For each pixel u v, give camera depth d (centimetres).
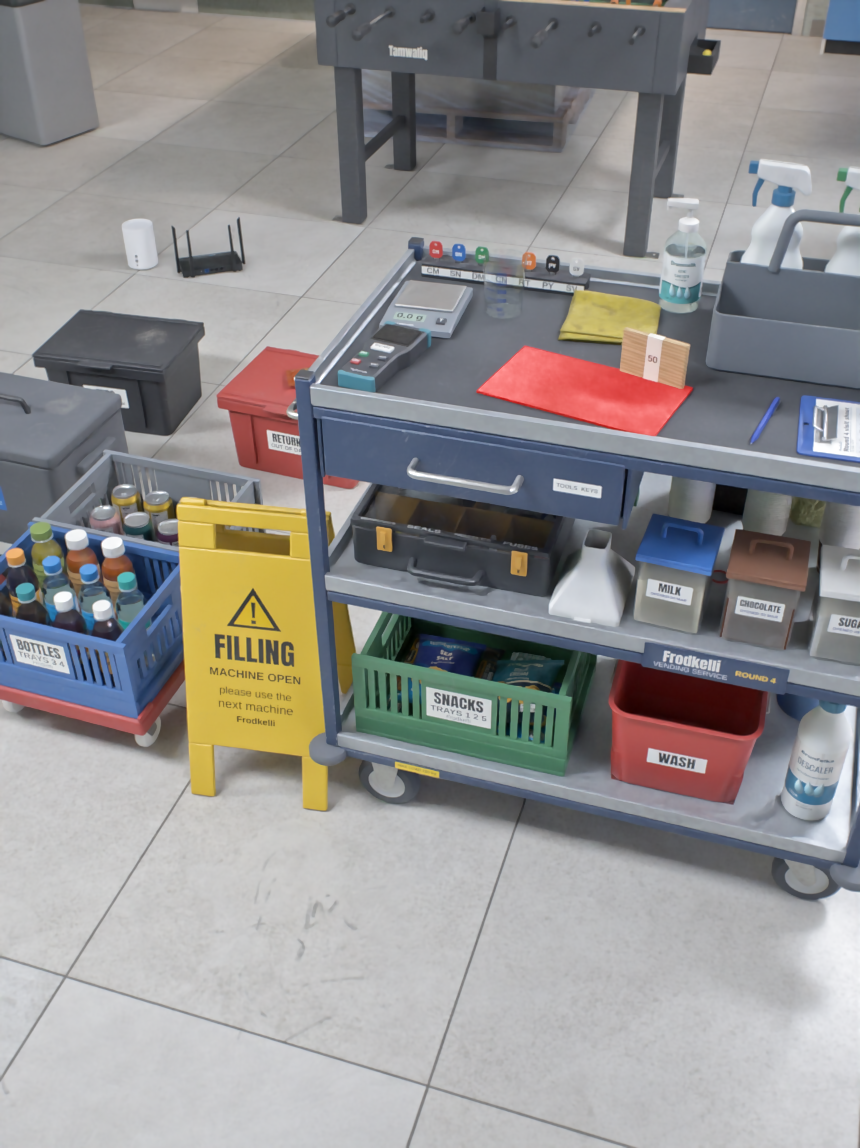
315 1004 203.1
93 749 250.2
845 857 200.6
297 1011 202.1
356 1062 194.8
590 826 233.0
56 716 257.9
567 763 218.0
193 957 210.5
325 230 468.7
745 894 220.2
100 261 447.0
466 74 421.8
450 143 547.6
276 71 641.8
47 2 520.6
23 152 543.0
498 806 237.1
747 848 206.6
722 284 186.9
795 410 174.6
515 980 206.4
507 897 220.1
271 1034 198.8
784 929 214.1
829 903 218.4
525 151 539.1
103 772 245.1
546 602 196.6
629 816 211.0
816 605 186.6
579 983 205.9
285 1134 185.4
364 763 233.1
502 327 196.3
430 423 174.7
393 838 231.0
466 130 554.4
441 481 174.6
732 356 181.6
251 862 226.8
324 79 629.4
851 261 184.2
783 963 208.7
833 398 177.3
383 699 218.8
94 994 204.9
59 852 228.9
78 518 270.7
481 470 176.4
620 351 189.4
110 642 226.0
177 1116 187.9
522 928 214.8
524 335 194.0
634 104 592.0
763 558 182.5
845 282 182.1
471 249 453.2
